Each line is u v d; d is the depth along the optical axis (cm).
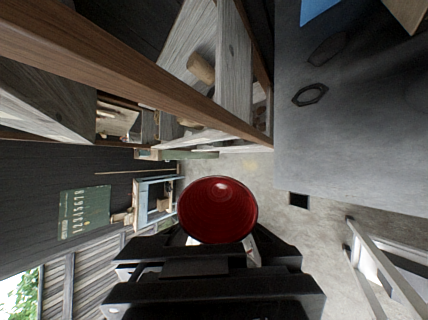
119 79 8.0
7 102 12.0
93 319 164.0
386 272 33.2
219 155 148.8
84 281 157.3
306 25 19.5
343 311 66.2
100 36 6.9
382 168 13.5
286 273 5.3
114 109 73.0
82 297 156.0
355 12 15.5
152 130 74.8
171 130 48.4
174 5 23.9
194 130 46.1
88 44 6.5
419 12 10.2
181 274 5.3
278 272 5.4
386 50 13.6
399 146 12.8
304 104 18.8
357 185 14.9
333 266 69.8
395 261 40.9
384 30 13.7
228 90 19.6
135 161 188.8
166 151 91.9
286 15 21.9
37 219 118.9
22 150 112.5
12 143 108.6
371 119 14.2
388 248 45.2
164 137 45.9
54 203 127.1
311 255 77.6
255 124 57.4
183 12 23.7
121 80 8.1
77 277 152.0
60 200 128.9
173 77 10.8
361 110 14.8
